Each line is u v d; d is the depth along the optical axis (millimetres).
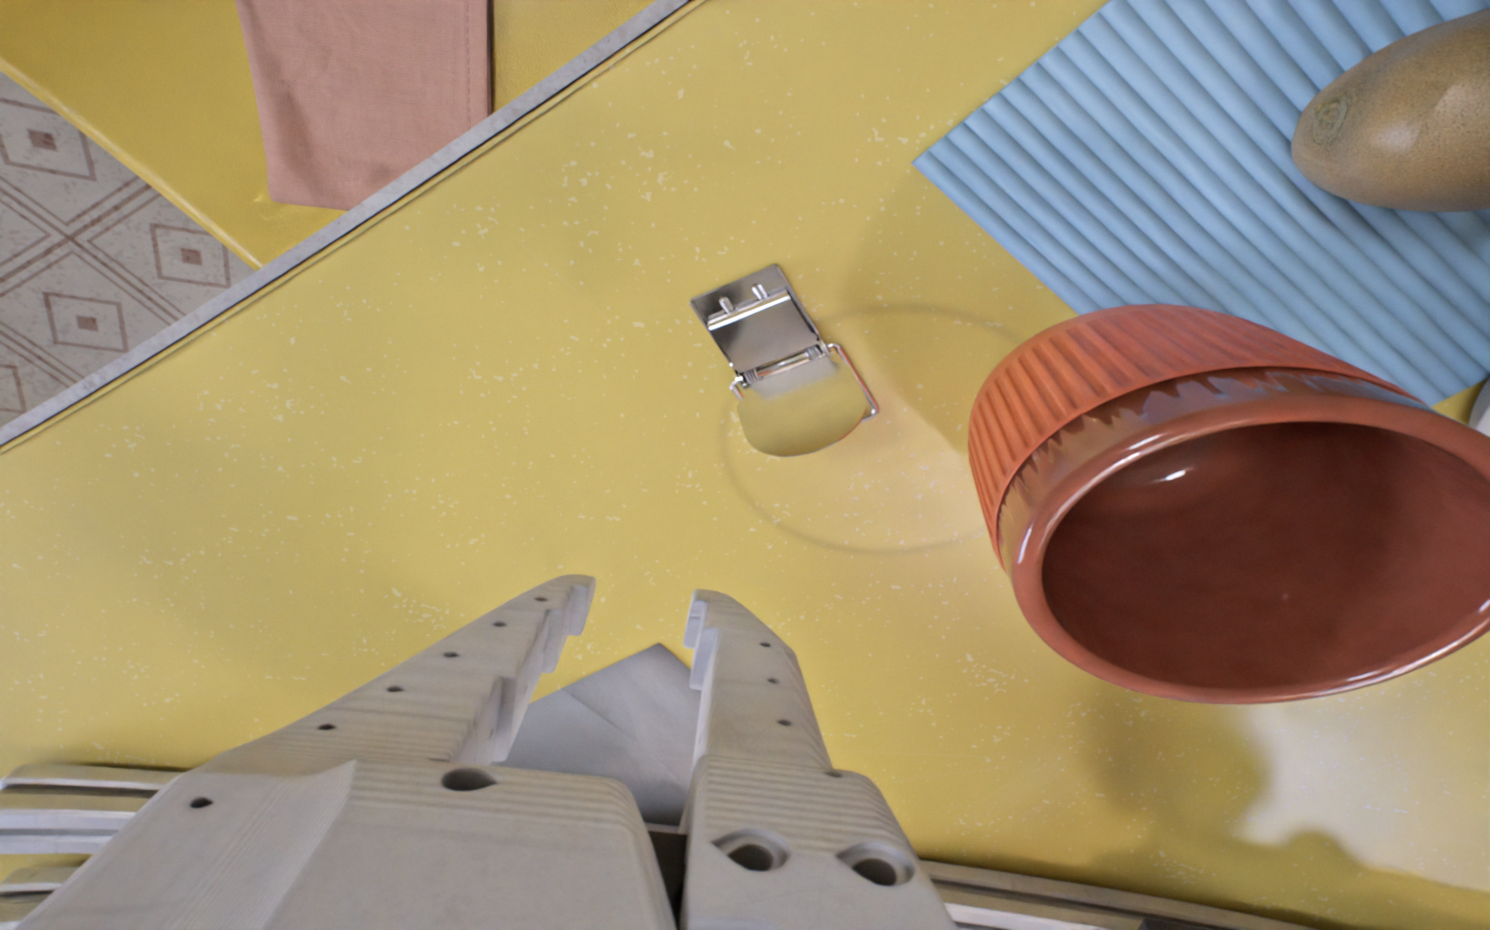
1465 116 165
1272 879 324
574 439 248
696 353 235
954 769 304
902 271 224
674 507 258
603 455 250
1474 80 163
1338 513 195
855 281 225
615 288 227
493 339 234
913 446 247
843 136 210
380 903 66
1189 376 159
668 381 239
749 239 221
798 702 118
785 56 202
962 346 233
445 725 102
